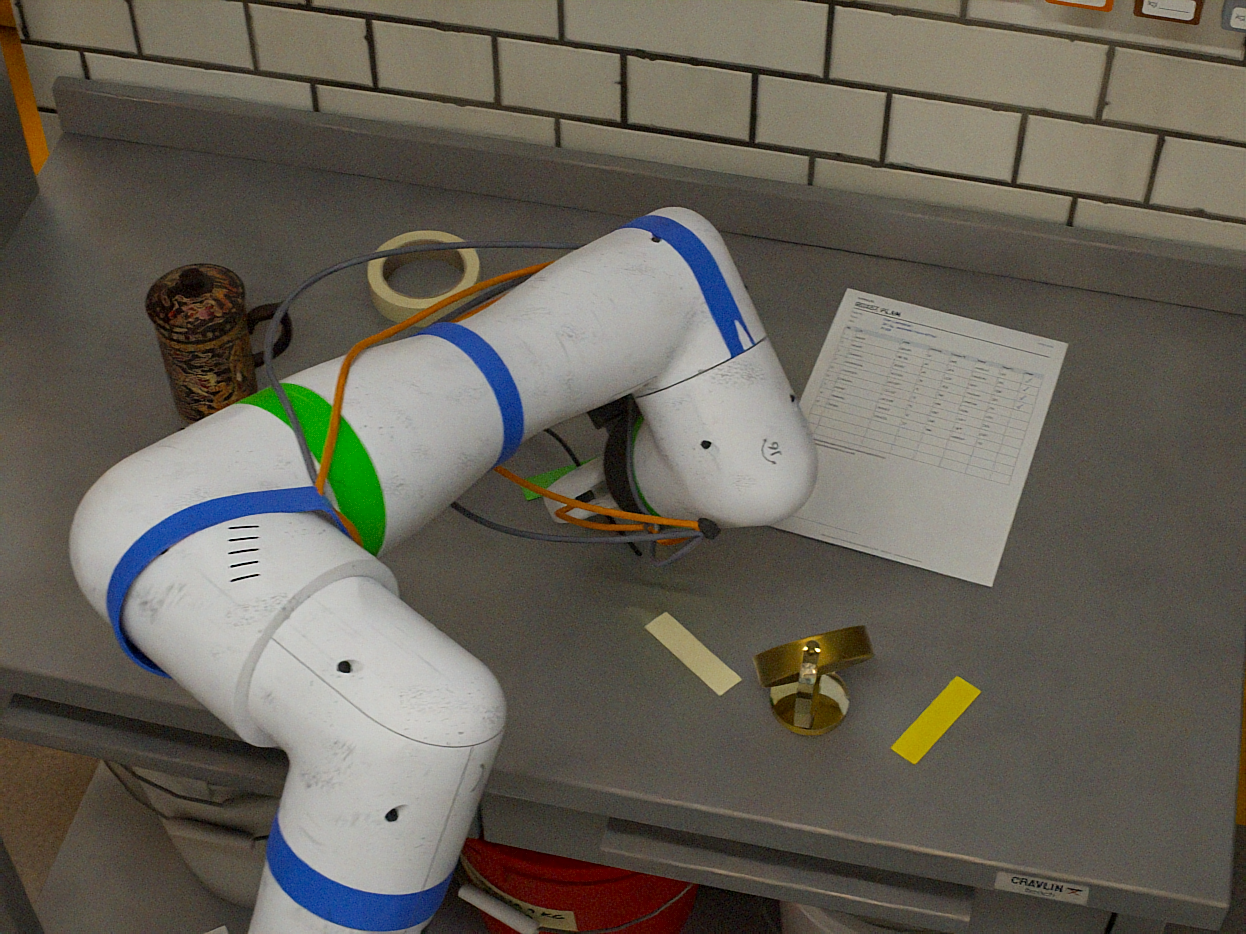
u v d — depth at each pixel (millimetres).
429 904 1164
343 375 1266
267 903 1173
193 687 1163
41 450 1856
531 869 2015
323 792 1120
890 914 1685
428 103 2041
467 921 2307
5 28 3685
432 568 1768
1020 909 1700
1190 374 1912
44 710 1800
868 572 1764
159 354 1933
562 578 1761
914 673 1696
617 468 1606
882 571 1765
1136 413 1881
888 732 1659
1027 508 1809
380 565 1182
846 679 1693
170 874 2345
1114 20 1790
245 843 2126
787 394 1495
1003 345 1934
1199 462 1842
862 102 1920
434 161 2054
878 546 1779
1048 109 1876
